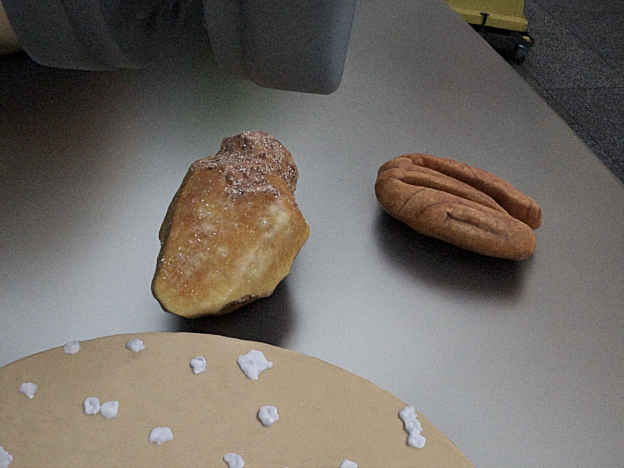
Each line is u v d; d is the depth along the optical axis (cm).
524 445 9.0
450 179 11.8
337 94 15.0
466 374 9.8
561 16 274.5
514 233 11.2
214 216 9.7
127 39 6.3
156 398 7.2
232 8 5.5
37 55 6.4
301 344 9.9
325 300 10.6
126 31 6.3
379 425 7.3
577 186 13.5
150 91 14.3
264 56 5.8
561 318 10.8
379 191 11.9
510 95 15.9
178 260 9.4
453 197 11.4
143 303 10.1
